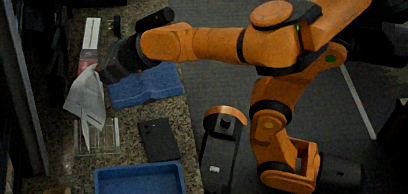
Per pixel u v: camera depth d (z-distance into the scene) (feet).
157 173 4.322
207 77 8.643
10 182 3.670
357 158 7.708
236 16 9.601
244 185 6.743
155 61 3.786
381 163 7.663
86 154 4.460
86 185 4.272
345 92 8.508
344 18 3.077
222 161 6.880
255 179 6.803
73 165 4.388
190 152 4.498
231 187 6.720
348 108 8.299
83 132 4.244
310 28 2.979
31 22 5.164
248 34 3.097
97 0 5.573
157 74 5.045
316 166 6.301
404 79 8.717
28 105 3.537
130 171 4.240
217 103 8.301
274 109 5.432
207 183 6.588
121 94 4.876
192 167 4.403
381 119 8.176
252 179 6.802
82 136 4.576
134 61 3.779
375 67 8.874
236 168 6.901
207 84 8.547
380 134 7.824
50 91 4.588
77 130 4.615
